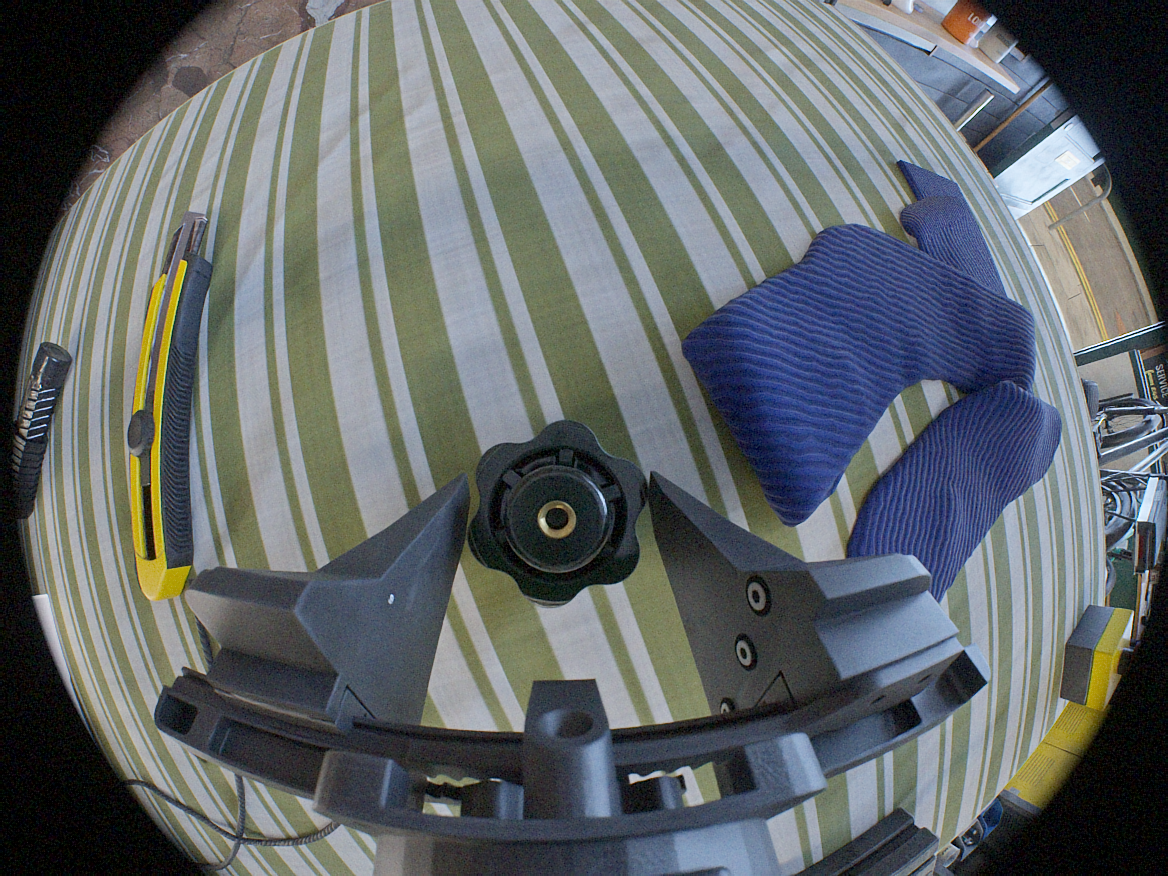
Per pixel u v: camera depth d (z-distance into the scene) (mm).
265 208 144
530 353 145
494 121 160
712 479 145
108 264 130
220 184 144
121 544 113
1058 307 1387
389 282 144
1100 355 995
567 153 160
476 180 154
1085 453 179
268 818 102
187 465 122
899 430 156
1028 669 148
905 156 190
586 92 168
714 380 134
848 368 146
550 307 148
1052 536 162
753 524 144
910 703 51
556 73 169
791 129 178
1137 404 751
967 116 691
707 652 87
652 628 136
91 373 121
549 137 161
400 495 134
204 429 128
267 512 128
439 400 140
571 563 101
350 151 152
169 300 119
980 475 153
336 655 50
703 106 173
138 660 105
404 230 148
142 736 95
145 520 108
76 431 115
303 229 144
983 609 149
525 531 101
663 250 156
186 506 118
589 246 153
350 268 144
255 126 152
